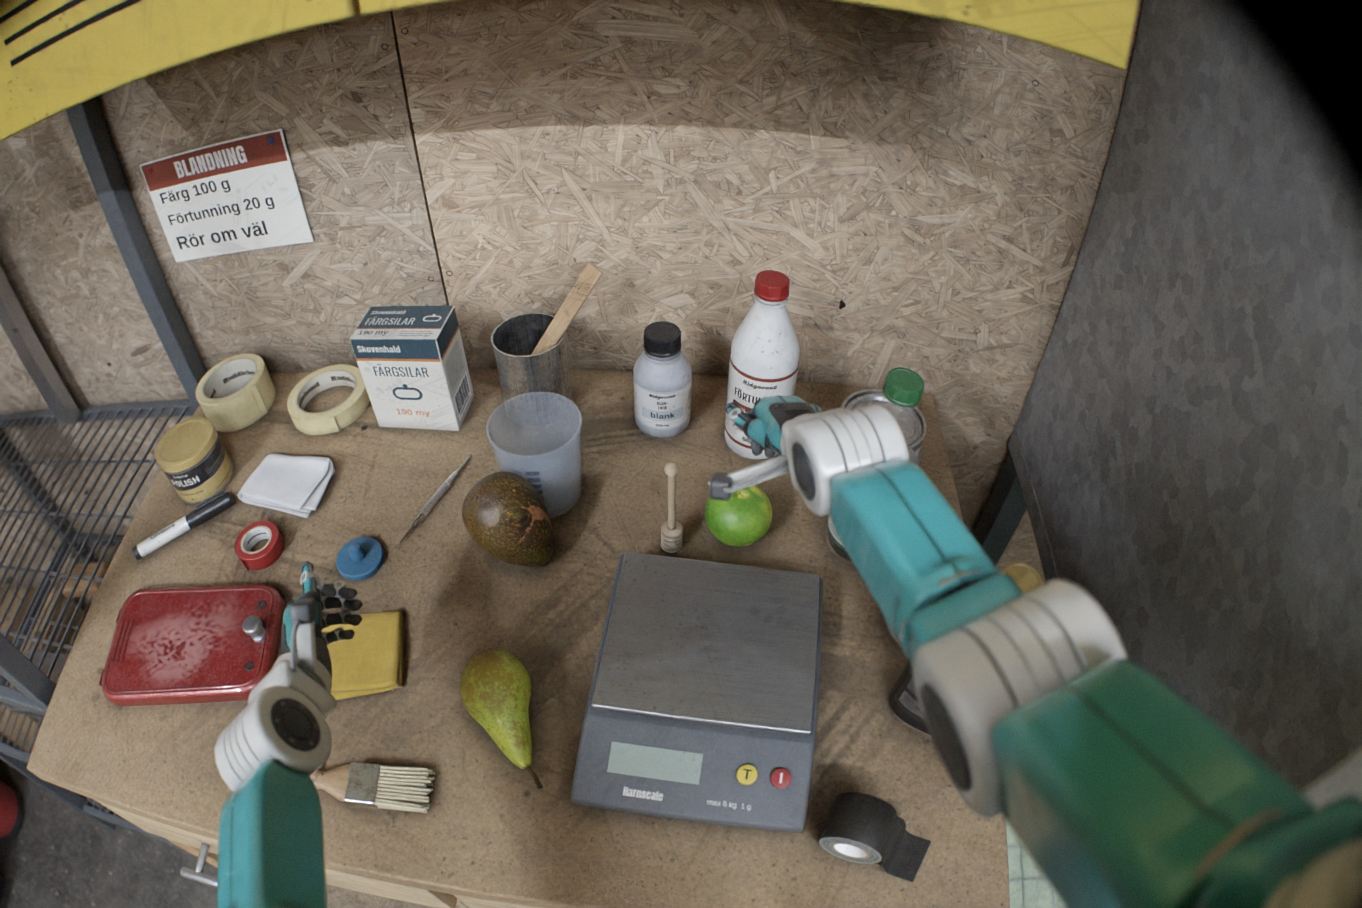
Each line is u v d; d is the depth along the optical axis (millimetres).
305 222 730
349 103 615
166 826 631
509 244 752
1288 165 284
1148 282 512
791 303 775
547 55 572
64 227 717
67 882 1318
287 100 608
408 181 692
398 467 797
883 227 679
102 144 605
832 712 609
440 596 695
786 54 546
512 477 660
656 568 652
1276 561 355
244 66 569
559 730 611
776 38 535
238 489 793
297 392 852
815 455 416
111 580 723
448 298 816
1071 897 190
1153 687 200
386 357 749
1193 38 343
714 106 601
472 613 682
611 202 700
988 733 246
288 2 301
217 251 760
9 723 1353
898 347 799
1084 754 193
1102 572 621
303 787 390
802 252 721
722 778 555
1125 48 260
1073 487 691
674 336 715
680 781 557
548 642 662
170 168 660
